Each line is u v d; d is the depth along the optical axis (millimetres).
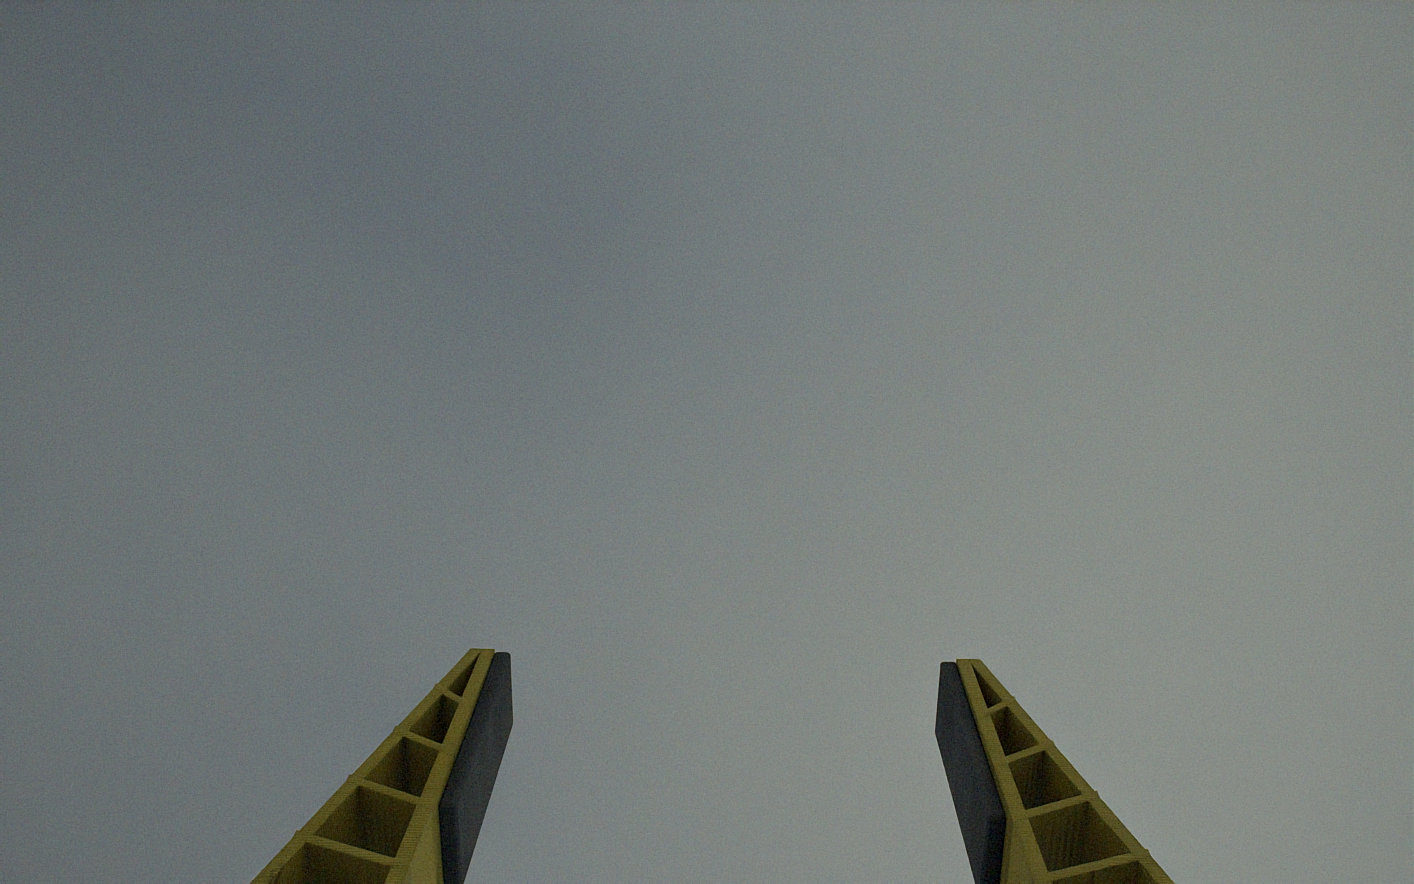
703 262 291
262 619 287
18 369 278
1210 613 308
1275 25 300
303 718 289
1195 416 304
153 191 279
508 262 287
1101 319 301
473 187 285
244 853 290
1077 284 300
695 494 294
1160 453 304
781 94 290
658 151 288
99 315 279
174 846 288
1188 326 303
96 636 283
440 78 283
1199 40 299
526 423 289
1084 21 296
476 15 283
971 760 138
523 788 295
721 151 290
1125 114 298
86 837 286
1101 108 297
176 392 282
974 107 295
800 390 295
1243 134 301
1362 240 306
